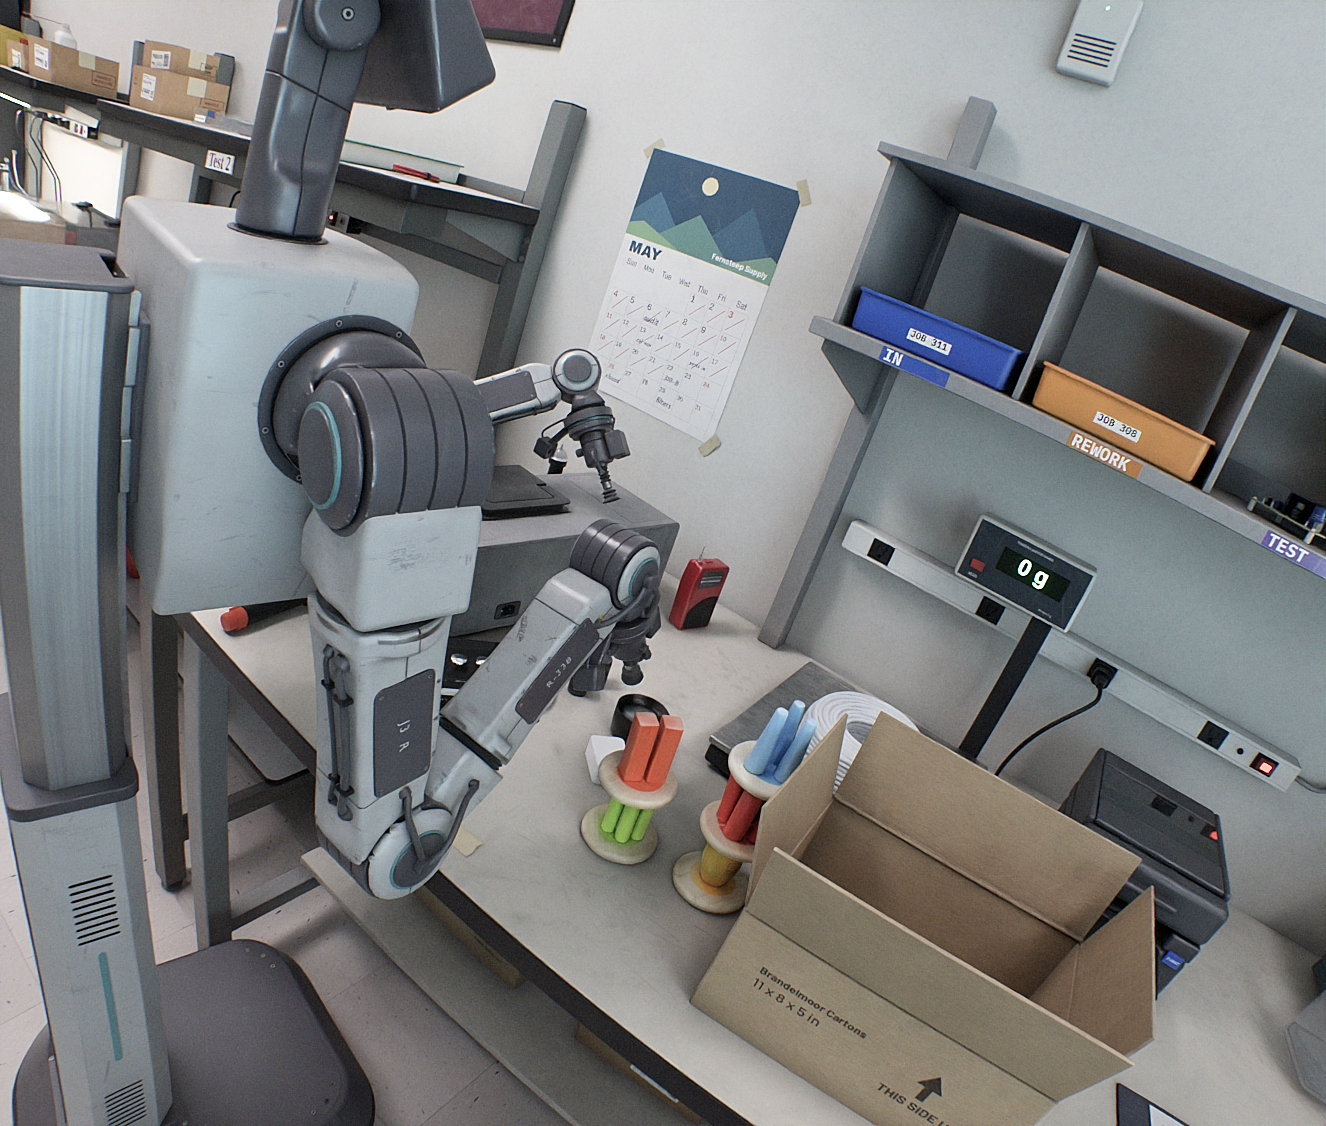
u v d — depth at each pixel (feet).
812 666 3.788
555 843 2.462
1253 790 3.103
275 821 5.518
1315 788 2.912
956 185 2.680
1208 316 2.910
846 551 4.049
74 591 1.651
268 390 1.535
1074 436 2.422
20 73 6.577
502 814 2.502
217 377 1.446
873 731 2.341
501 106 4.717
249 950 3.681
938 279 3.533
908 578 3.768
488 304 5.058
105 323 1.436
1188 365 2.997
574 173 4.513
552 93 4.489
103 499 1.626
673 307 4.326
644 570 2.323
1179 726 3.159
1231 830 3.179
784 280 3.952
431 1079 4.159
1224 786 3.176
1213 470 2.245
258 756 5.213
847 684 3.731
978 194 2.675
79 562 1.631
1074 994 1.862
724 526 4.412
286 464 1.650
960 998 1.545
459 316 5.218
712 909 2.373
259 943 3.748
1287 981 2.765
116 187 8.123
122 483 1.698
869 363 3.404
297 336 1.527
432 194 3.761
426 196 3.738
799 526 4.167
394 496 1.397
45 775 1.795
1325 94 2.512
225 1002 3.369
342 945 4.795
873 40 3.426
